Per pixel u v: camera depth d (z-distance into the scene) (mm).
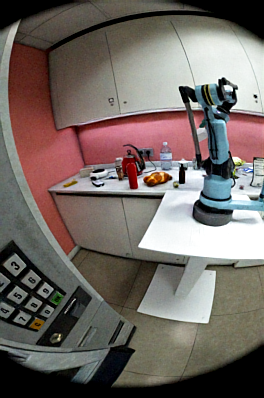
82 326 155
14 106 680
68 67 770
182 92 261
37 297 98
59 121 1087
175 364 228
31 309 80
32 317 80
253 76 398
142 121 1169
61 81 861
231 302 600
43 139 1025
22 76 615
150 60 612
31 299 86
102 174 1190
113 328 281
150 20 346
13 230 95
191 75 596
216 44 351
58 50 669
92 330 193
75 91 890
